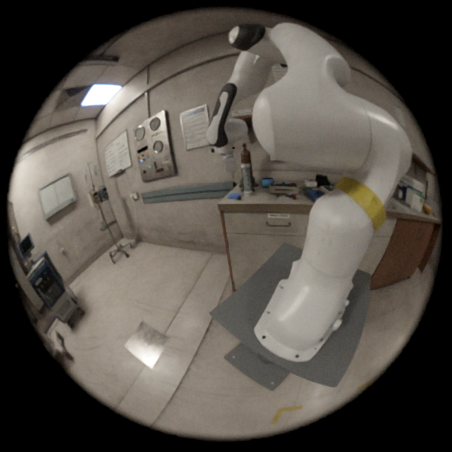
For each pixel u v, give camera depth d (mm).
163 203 1696
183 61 681
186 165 1346
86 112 900
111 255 1927
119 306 1042
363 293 189
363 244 107
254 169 1167
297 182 1064
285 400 224
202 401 299
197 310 1066
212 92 883
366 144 64
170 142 1250
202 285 1337
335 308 136
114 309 990
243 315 249
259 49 107
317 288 161
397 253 437
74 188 1355
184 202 1581
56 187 925
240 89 264
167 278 1460
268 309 244
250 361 594
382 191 74
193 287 1321
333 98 57
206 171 1316
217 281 1368
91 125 1282
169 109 1061
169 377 467
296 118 84
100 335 633
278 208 668
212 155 1217
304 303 162
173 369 541
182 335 836
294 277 208
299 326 147
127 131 1315
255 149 1075
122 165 1612
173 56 625
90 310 873
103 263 1765
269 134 110
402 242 386
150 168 1444
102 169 1843
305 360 121
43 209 693
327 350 122
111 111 1180
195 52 588
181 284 1368
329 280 147
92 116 1163
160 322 939
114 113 1149
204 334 846
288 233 735
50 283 441
